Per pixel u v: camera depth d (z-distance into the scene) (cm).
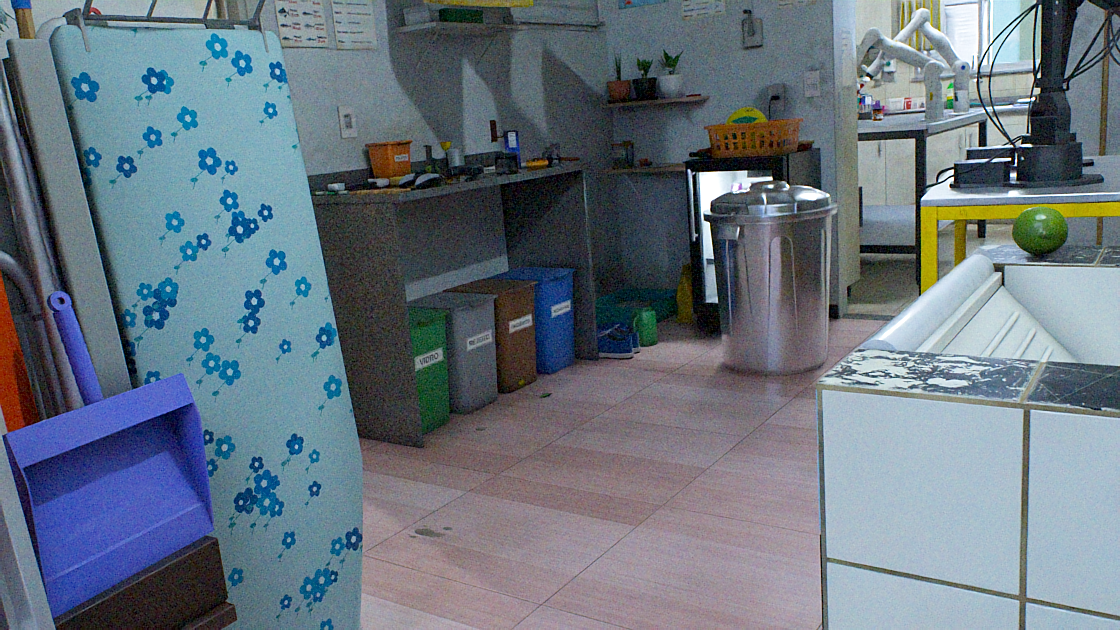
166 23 137.4
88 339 116.1
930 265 194.7
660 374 395.0
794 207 360.7
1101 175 199.2
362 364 336.6
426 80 388.5
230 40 140.2
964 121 570.2
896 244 528.8
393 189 316.4
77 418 107.6
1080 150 196.4
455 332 353.8
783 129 415.3
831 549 77.7
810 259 367.3
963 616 72.7
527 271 418.8
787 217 358.0
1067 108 194.3
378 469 312.8
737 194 376.2
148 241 128.4
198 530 122.9
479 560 242.3
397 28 370.9
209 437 135.1
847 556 77.0
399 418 332.0
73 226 115.1
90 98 122.4
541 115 456.9
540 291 398.6
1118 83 378.2
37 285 112.9
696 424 330.2
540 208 422.9
